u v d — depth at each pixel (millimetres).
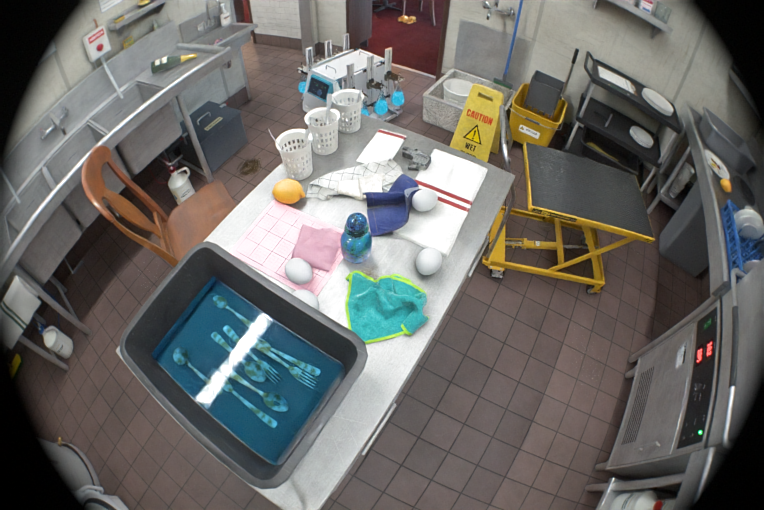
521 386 1650
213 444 576
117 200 1175
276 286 781
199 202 1668
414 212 1065
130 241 2056
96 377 1507
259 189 1108
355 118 1321
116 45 1472
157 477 1261
